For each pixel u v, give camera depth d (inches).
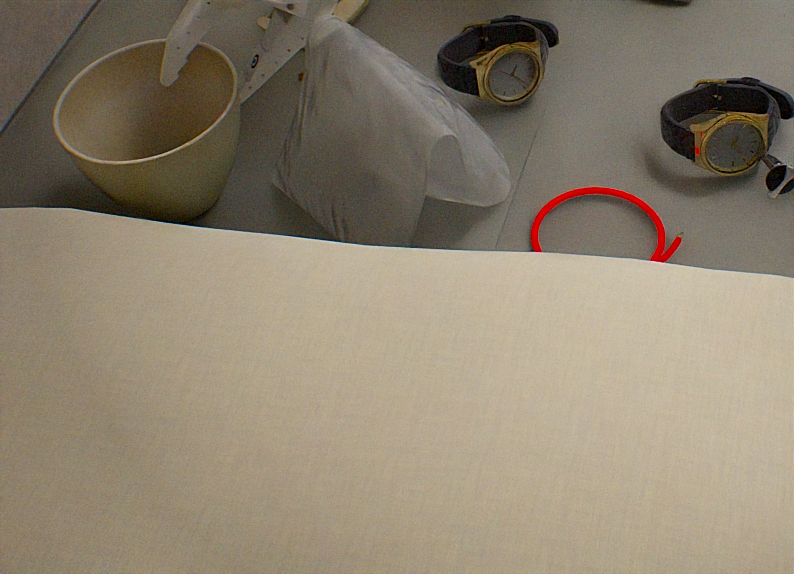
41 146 30.97
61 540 18.63
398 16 33.63
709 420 20.42
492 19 32.09
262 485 19.58
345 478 19.49
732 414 20.60
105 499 19.26
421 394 20.61
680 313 22.05
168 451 20.06
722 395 20.85
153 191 26.93
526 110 30.78
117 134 29.26
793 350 22.01
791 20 32.75
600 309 21.85
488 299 21.94
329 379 20.88
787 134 29.93
